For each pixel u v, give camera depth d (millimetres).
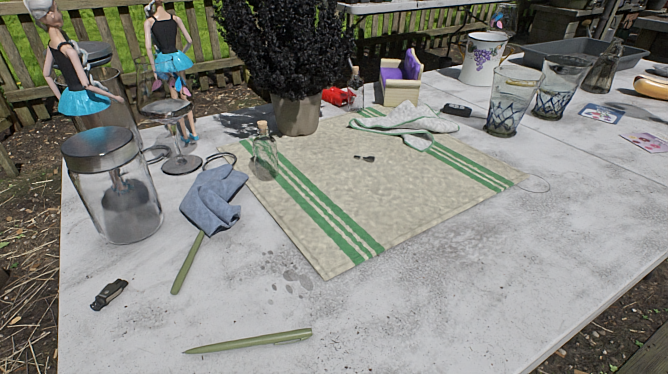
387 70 959
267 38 525
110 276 432
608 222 525
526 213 540
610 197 576
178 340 365
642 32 1661
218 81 3014
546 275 440
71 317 385
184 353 348
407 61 913
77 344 360
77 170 401
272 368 342
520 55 1282
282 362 347
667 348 1144
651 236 500
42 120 2517
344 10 642
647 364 1100
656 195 582
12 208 1706
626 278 437
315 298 410
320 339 368
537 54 1118
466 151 686
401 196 564
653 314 1255
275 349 358
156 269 442
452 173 621
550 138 746
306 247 469
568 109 876
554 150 703
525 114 847
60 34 428
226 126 777
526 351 359
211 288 420
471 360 351
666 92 914
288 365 345
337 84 3179
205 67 2859
